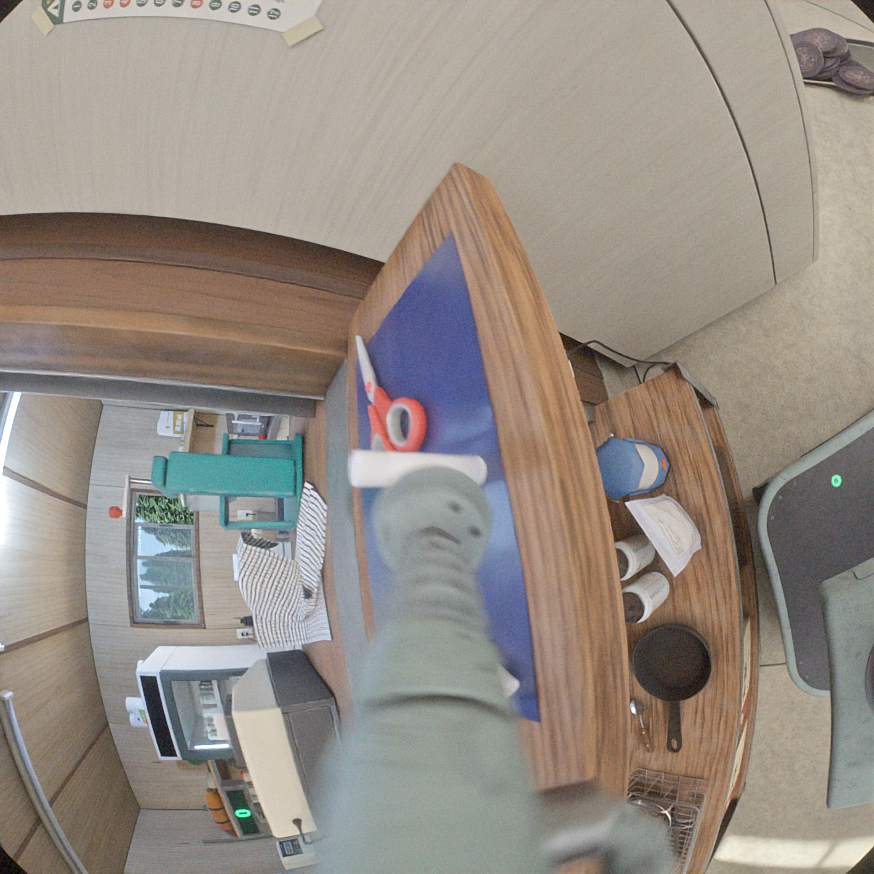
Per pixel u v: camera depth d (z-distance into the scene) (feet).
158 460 1.557
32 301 0.604
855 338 1.083
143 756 3.239
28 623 1.981
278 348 1.207
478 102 0.736
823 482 1.007
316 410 1.841
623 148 0.865
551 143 0.888
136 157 0.577
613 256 1.485
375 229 1.249
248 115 0.631
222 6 0.240
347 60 0.542
